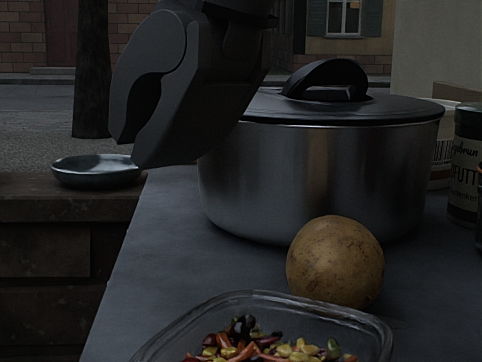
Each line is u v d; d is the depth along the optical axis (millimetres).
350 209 557
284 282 514
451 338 424
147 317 449
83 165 1488
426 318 453
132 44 441
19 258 1355
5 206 1298
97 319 444
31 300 1385
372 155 545
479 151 639
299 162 544
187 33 407
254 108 563
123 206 1312
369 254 424
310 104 572
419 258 573
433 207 742
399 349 408
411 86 1724
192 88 417
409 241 620
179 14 415
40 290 1382
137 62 440
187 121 441
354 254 419
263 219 573
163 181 852
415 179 584
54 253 1357
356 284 416
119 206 1312
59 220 1311
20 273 1360
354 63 598
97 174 1312
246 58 445
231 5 406
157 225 660
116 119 472
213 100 445
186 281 514
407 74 1758
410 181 579
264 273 533
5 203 1297
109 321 442
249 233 588
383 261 437
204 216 694
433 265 557
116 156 1503
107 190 1354
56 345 1424
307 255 426
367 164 546
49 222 1315
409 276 531
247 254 578
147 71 435
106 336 420
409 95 1741
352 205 556
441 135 796
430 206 746
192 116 441
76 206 1307
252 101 594
